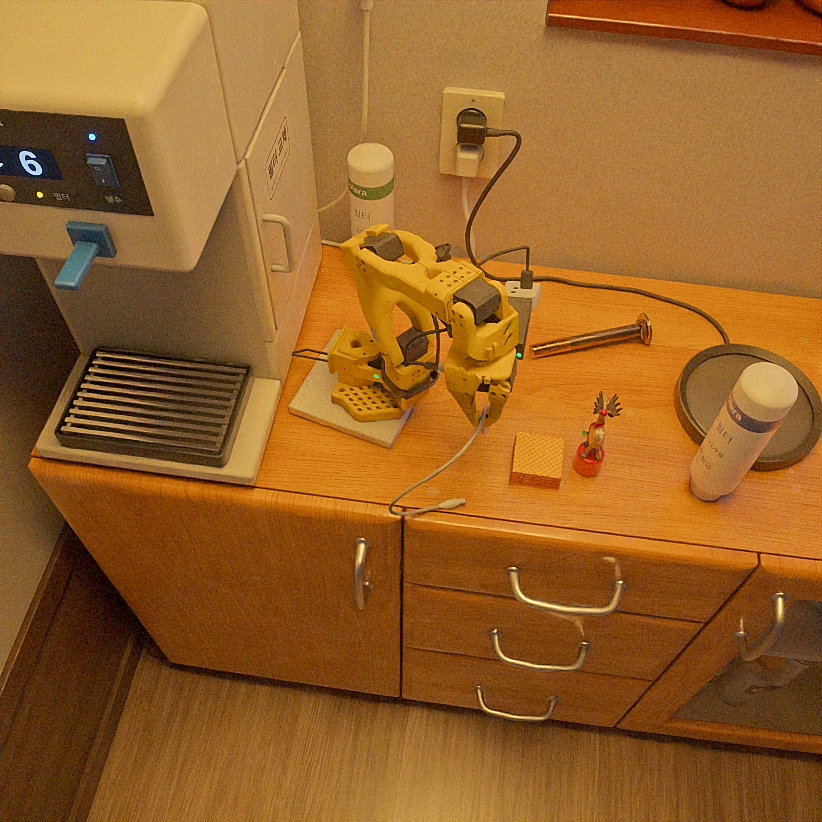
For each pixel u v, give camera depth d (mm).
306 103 912
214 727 1516
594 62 883
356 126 997
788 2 864
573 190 1030
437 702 1457
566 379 1011
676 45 853
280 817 1426
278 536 968
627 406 988
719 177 981
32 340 1080
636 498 912
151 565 1106
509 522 893
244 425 921
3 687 1085
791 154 939
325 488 913
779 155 943
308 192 980
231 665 1451
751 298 1100
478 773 1476
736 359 1014
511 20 858
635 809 1442
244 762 1480
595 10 841
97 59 532
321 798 1446
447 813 1435
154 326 912
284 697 1553
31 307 1068
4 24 560
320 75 945
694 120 923
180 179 574
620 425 971
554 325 1064
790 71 856
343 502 905
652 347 1044
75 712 1345
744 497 914
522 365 1023
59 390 1171
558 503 906
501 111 940
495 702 1406
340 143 1021
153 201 569
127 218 586
